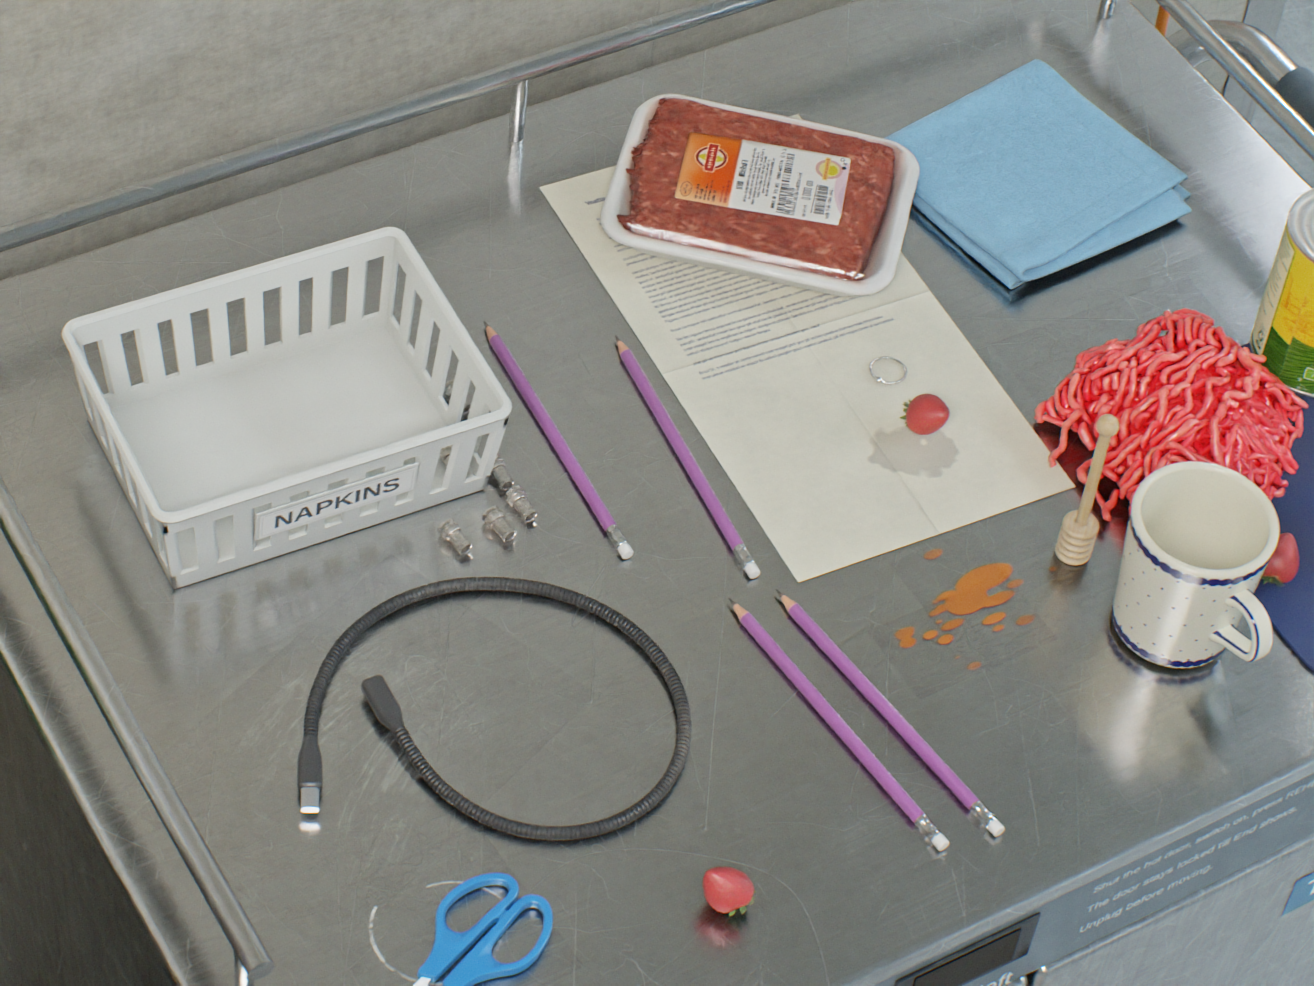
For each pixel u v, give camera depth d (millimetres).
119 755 1610
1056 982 1686
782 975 1538
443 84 1891
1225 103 2011
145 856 1567
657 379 1815
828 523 1745
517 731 1635
